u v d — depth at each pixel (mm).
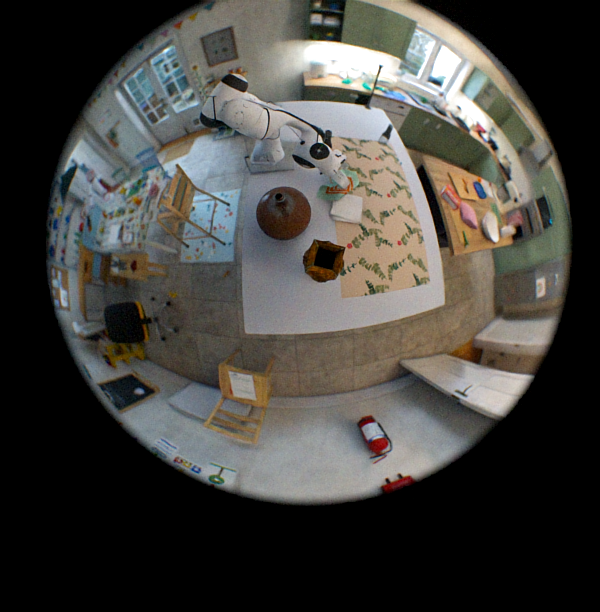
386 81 1226
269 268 782
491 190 998
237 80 289
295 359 1389
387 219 869
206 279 1559
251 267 780
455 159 2071
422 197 929
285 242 818
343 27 528
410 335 1460
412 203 908
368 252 817
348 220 849
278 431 692
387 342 1446
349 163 961
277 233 697
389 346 1432
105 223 902
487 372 468
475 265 1697
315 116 1094
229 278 1577
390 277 786
